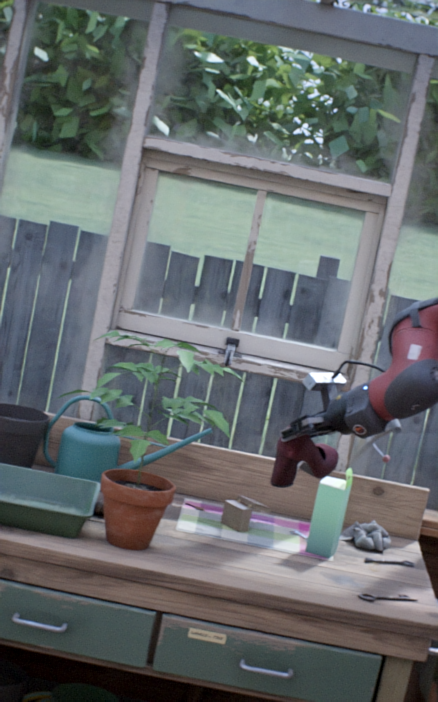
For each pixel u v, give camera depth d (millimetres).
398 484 3377
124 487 2844
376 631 2812
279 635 2859
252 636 2803
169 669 2822
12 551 2809
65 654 2848
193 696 3520
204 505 3339
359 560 3144
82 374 6254
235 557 2992
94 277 6181
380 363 6191
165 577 2804
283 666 2811
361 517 3392
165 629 2808
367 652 2856
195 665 2818
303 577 2946
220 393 6242
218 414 2800
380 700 2859
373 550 3246
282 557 3056
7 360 6258
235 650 2810
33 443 3242
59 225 6151
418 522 3388
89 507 2964
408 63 3447
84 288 6191
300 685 2816
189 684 3516
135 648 2818
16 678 3130
